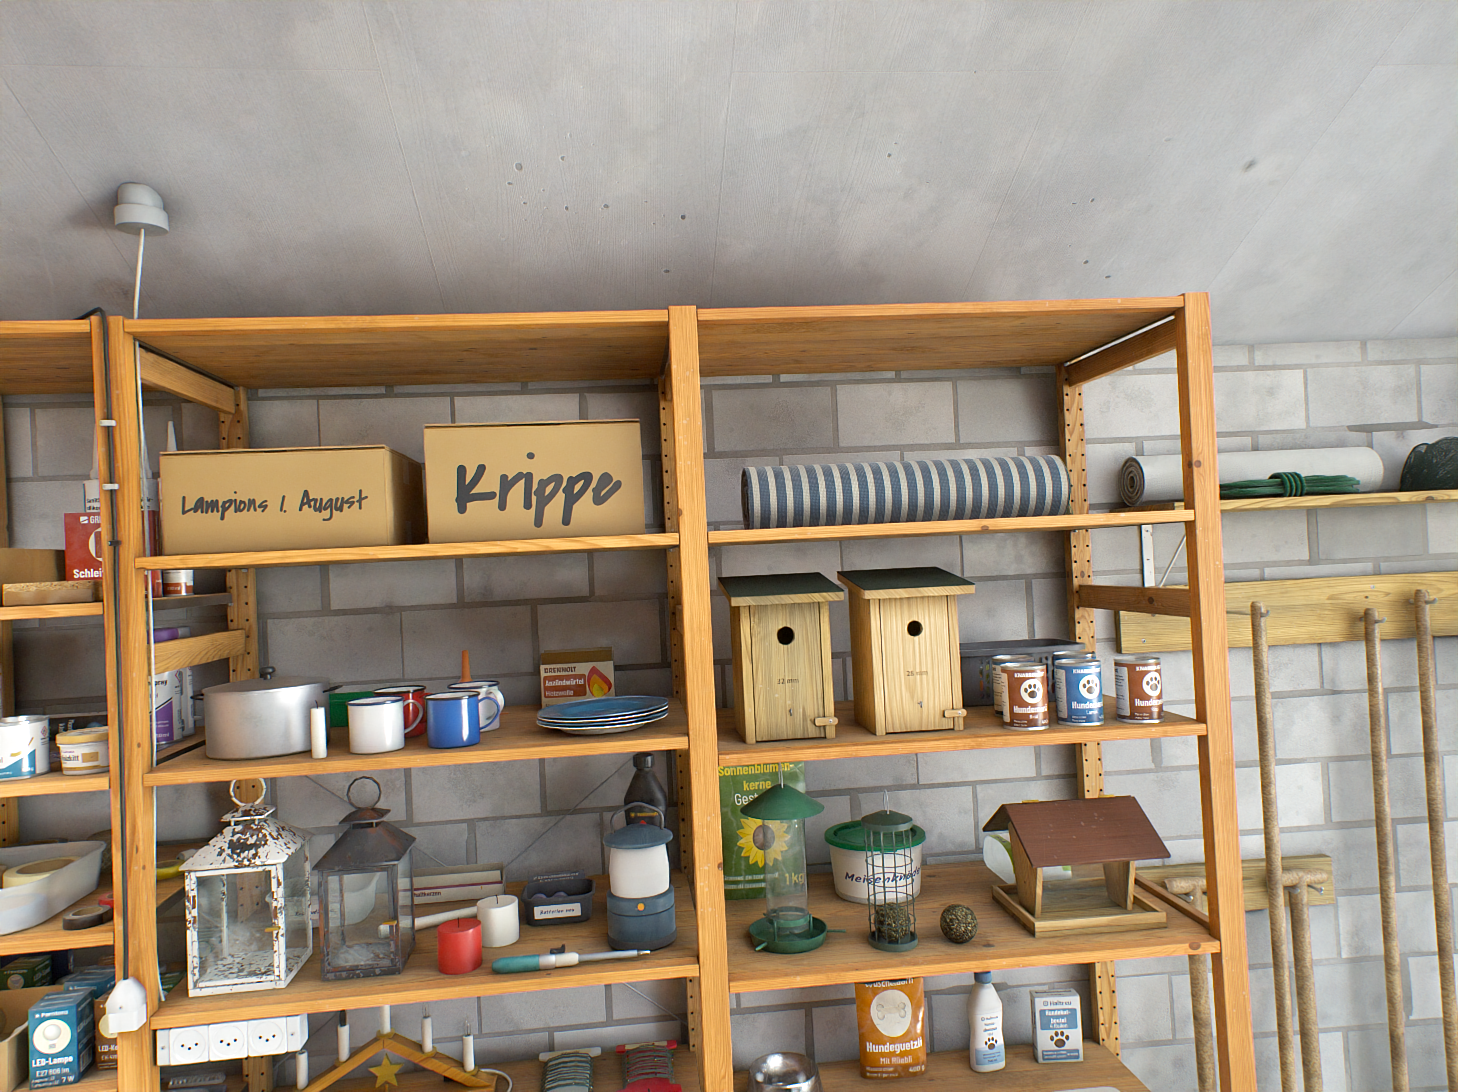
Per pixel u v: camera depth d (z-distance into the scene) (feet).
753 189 5.628
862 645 5.837
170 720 5.908
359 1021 6.708
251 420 6.701
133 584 4.991
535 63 4.811
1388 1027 7.420
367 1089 6.387
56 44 4.550
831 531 5.340
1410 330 7.425
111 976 5.370
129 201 5.240
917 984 6.766
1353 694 7.433
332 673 6.726
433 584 6.799
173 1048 4.986
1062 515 5.471
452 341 5.517
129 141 5.025
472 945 5.303
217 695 5.246
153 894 5.055
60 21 4.458
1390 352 7.506
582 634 6.891
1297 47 5.127
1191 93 5.316
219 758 5.248
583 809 6.877
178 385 5.701
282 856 5.224
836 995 7.024
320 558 5.080
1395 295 7.033
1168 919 5.849
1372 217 6.301
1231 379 7.382
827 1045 7.011
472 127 5.104
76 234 5.529
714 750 5.258
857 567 7.088
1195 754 7.310
